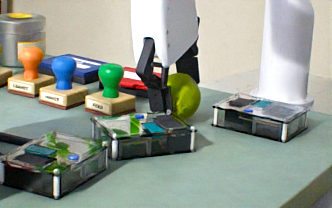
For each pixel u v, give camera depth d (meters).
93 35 2.278
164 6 0.928
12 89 1.122
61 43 2.351
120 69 1.040
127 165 0.877
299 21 1.424
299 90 1.469
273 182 0.849
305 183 0.850
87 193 0.797
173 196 0.801
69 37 2.329
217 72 2.082
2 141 0.925
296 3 1.418
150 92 0.987
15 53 1.253
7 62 1.260
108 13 2.231
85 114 1.047
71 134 0.967
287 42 1.435
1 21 1.245
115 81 1.040
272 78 1.465
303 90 1.477
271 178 0.860
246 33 2.009
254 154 0.931
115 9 2.215
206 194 0.810
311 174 0.877
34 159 0.807
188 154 0.921
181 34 0.972
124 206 0.771
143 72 0.936
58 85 1.076
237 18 2.013
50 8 2.344
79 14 2.289
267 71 1.470
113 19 2.226
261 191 0.824
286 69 1.450
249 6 1.986
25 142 0.911
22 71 1.244
